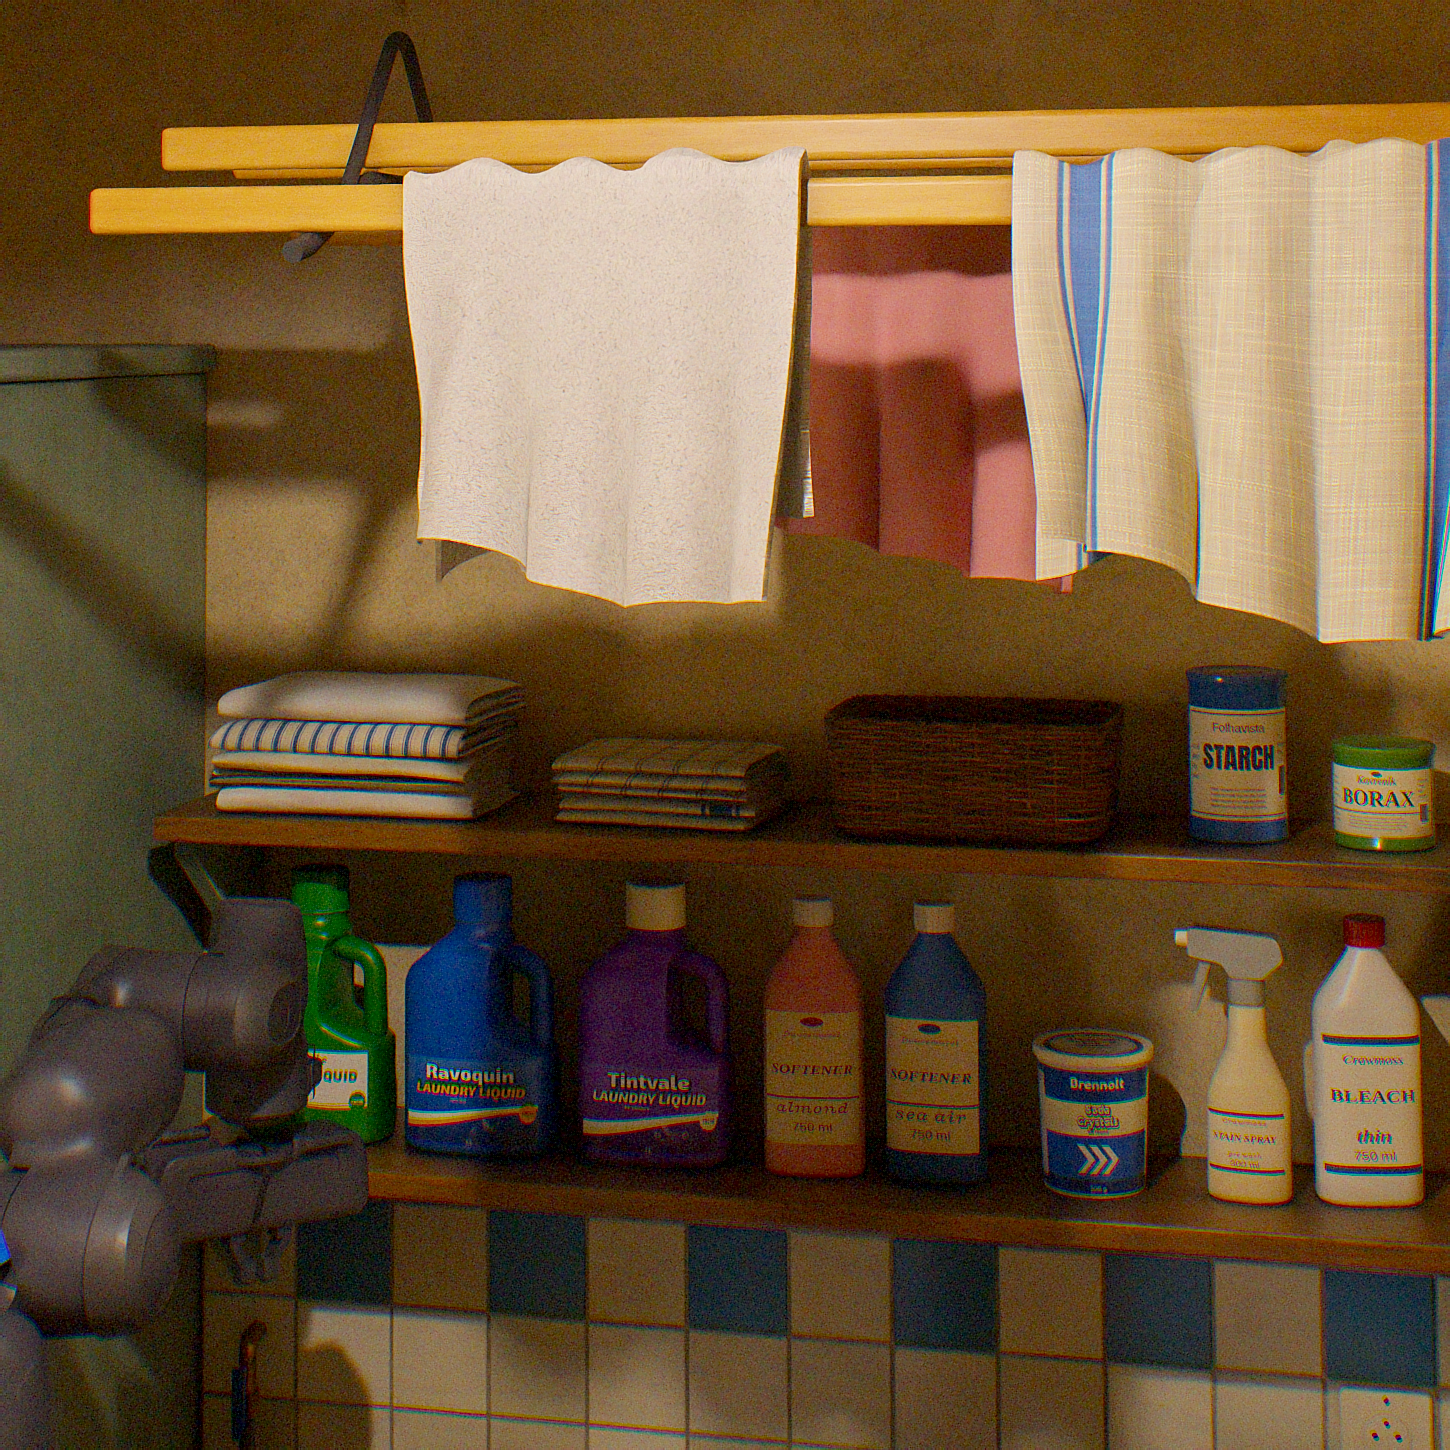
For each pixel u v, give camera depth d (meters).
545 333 2.001
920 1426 2.905
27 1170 2.159
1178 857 2.664
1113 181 1.913
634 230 1.992
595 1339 2.988
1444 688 2.843
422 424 2.021
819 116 2.103
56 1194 2.119
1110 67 2.957
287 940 2.580
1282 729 2.745
